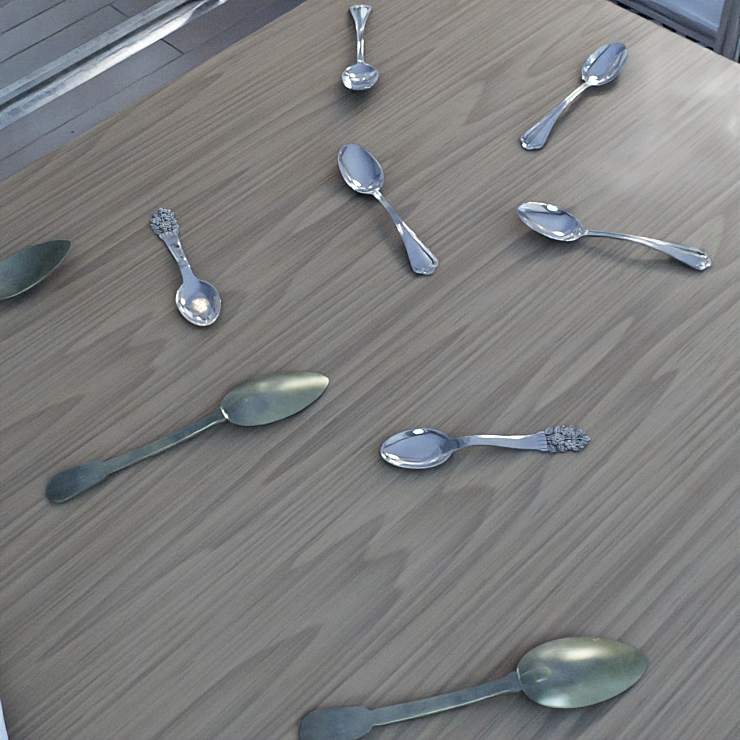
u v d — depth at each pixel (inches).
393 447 31.27
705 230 36.00
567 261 35.49
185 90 42.10
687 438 31.04
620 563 28.76
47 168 39.75
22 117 89.22
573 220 36.30
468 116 40.22
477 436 30.98
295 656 27.67
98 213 38.13
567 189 37.56
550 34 42.99
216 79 42.42
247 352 33.89
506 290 34.87
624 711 26.34
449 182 38.10
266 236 36.97
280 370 33.38
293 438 31.80
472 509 30.01
